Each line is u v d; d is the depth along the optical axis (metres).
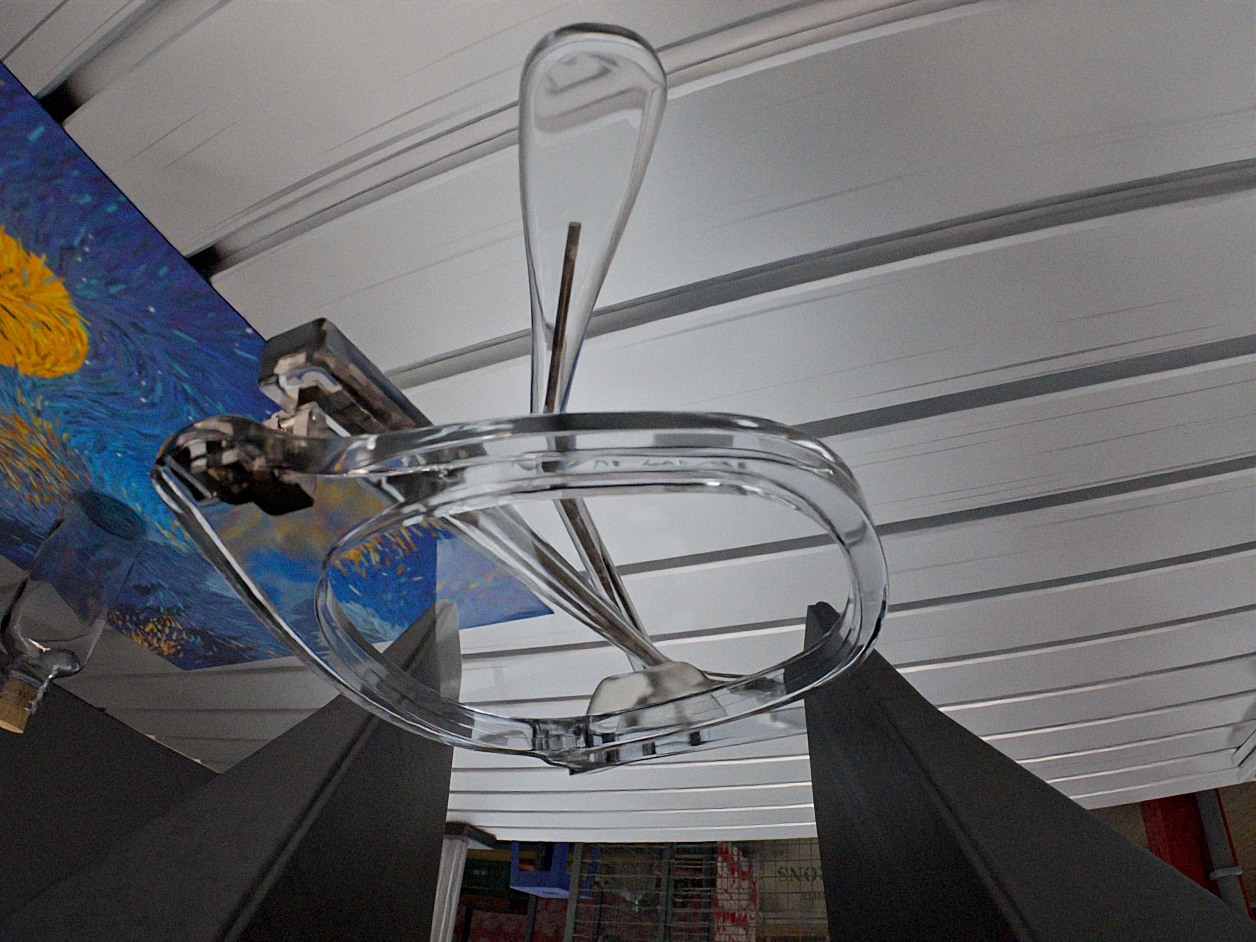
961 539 0.250
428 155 0.170
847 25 0.134
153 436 0.244
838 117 0.143
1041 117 0.136
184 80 0.144
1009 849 0.051
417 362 0.209
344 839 0.061
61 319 0.202
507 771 0.508
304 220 0.184
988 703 0.360
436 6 0.131
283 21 0.134
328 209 0.181
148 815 0.560
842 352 0.191
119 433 0.244
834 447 0.220
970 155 0.145
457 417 0.224
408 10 0.132
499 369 0.207
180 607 0.353
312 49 0.139
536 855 3.661
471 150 0.165
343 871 0.060
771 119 0.145
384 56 0.140
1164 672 0.328
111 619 0.381
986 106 0.136
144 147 0.157
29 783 0.468
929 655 0.319
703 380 0.204
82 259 0.183
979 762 0.062
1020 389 0.201
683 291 0.196
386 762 0.071
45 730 0.492
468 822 0.656
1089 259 0.160
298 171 0.162
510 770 0.507
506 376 0.209
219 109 0.149
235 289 0.191
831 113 0.142
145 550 0.310
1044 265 0.163
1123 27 0.118
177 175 0.163
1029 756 0.420
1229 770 0.450
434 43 0.137
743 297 0.183
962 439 0.212
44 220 0.173
